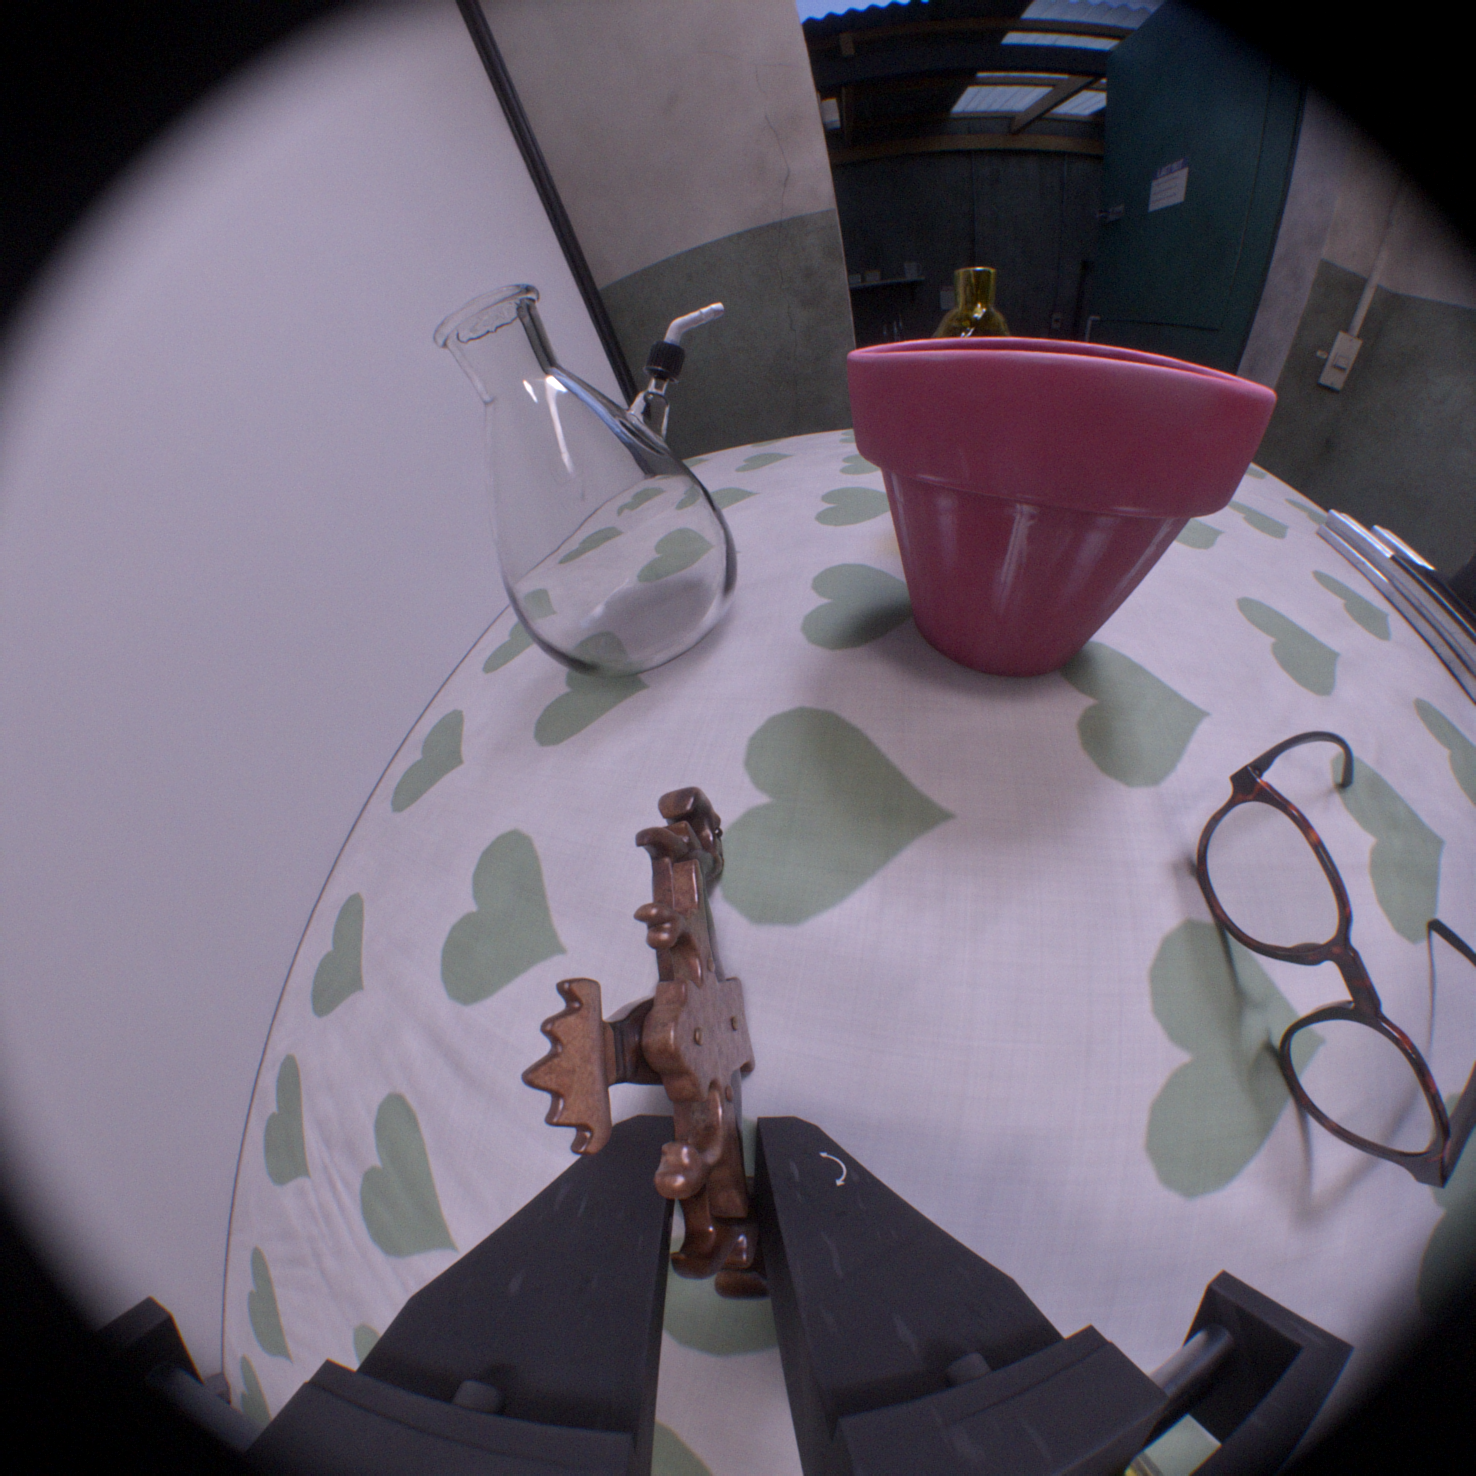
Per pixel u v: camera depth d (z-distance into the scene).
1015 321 1.576
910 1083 0.086
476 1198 0.078
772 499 0.323
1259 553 0.157
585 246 0.361
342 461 0.158
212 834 0.118
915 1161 0.073
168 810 0.092
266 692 0.150
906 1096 0.084
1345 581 0.120
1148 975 0.080
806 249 0.371
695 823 0.133
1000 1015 0.089
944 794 0.131
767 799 0.148
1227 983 0.068
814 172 0.245
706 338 0.544
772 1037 0.102
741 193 0.287
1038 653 0.130
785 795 0.147
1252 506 0.191
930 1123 0.078
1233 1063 0.055
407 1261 0.058
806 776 0.149
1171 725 0.118
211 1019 0.095
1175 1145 0.051
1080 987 0.086
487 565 0.313
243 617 0.127
